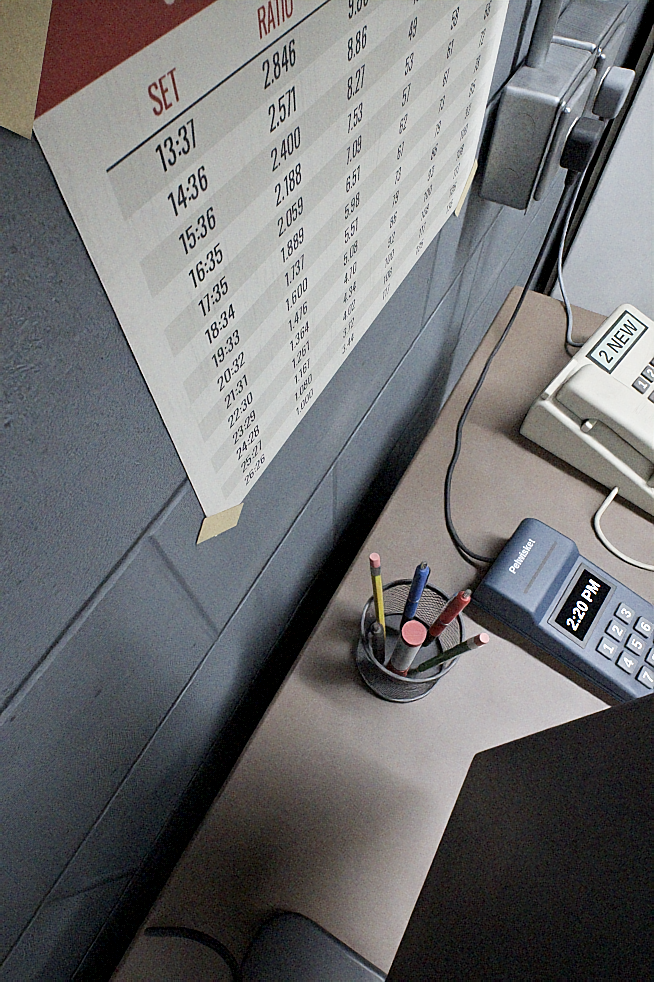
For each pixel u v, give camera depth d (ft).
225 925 1.358
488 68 1.430
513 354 2.277
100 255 0.582
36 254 0.520
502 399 2.161
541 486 1.963
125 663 1.065
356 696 1.619
